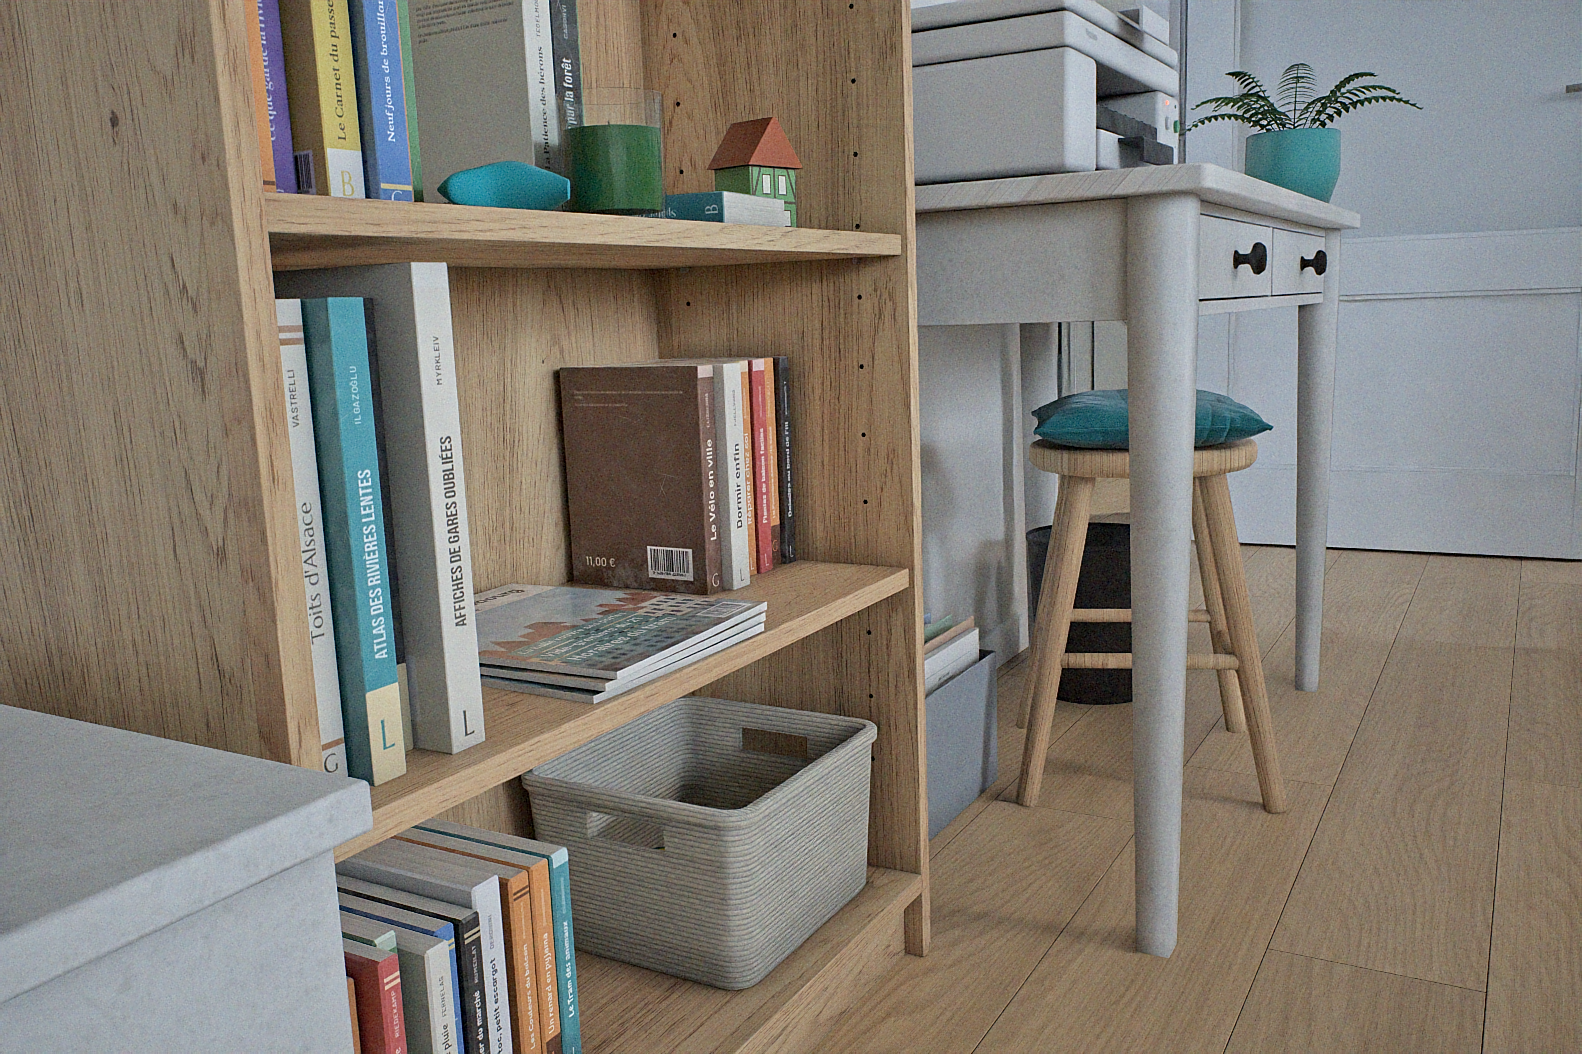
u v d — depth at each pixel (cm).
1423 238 298.2
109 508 64.7
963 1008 118.9
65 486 66.2
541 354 116.6
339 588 68.4
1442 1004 116.7
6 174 64.3
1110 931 132.3
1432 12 291.0
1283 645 235.8
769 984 107.4
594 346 123.1
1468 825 154.8
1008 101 118.4
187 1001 46.8
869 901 121.6
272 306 58.7
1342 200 305.8
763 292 124.8
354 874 91.1
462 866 92.0
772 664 131.5
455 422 73.1
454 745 74.3
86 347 63.4
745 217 99.1
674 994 106.3
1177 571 119.2
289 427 65.8
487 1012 87.2
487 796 113.4
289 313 65.4
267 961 49.7
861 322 120.2
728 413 112.6
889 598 123.6
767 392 121.8
